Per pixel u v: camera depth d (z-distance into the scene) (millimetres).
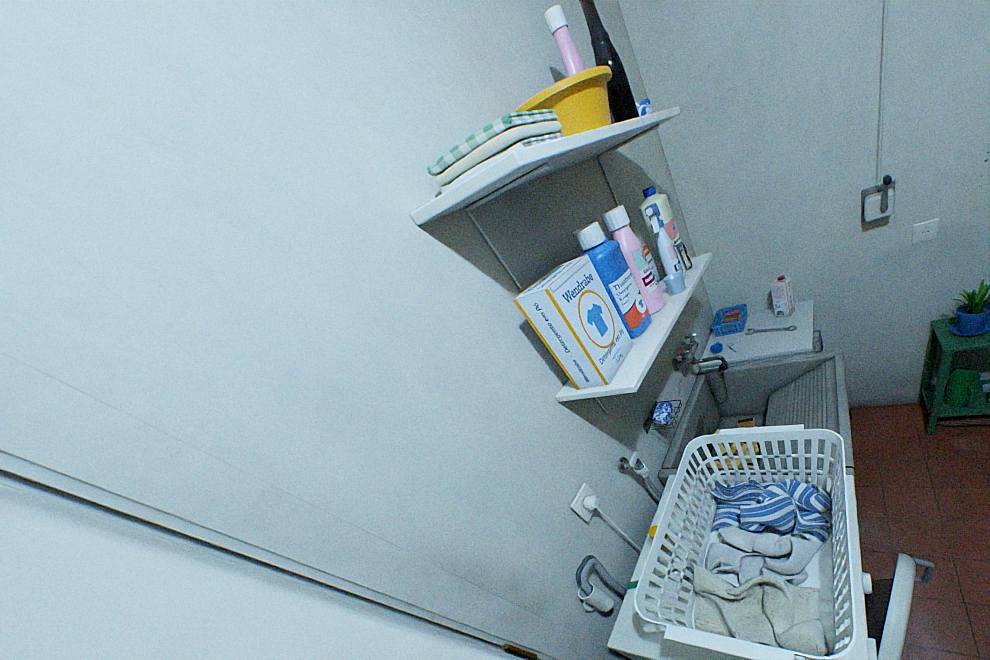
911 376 1957
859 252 1557
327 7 474
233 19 397
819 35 1119
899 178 1332
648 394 1246
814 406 1308
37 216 293
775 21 1121
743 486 975
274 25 427
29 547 51
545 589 776
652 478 1246
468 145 501
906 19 1053
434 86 601
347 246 482
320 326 453
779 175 1421
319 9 466
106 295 320
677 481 854
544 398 798
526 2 801
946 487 1651
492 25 714
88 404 307
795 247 1609
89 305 312
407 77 562
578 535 882
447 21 627
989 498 1547
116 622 56
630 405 1133
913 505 1643
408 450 540
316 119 458
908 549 1513
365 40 512
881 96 1184
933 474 1719
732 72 1233
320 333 453
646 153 1314
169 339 349
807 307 1725
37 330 291
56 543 52
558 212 867
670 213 1131
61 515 55
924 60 1103
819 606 741
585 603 868
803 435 827
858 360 1967
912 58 1106
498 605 662
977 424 1799
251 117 406
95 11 321
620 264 823
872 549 1565
